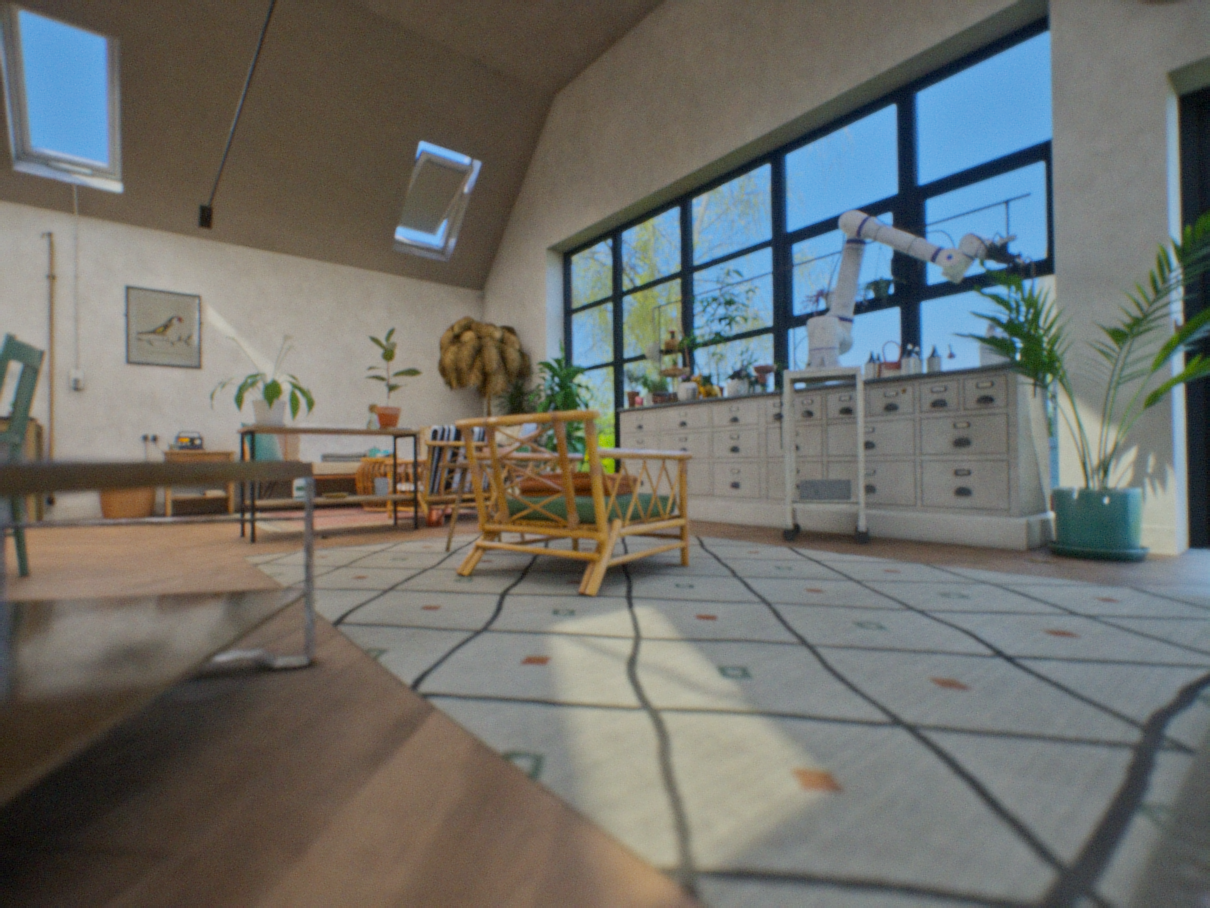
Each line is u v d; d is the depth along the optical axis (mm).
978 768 813
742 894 582
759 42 4226
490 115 6078
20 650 883
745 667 1220
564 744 897
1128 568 2263
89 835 697
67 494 573
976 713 987
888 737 906
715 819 705
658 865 630
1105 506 2432
